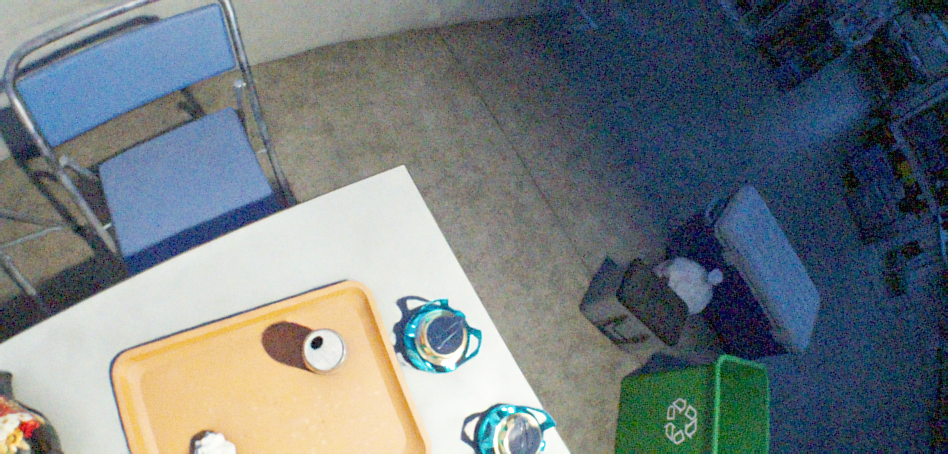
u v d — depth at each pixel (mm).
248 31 1164
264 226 514
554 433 568
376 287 548
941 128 3178
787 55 3438
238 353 443
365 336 515
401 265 574
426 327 501
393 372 499
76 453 312
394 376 499
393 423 488
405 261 578
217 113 784
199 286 452
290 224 530
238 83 693
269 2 1108
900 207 4258
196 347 420
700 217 1772
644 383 1311
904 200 4305
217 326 428
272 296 488
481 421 535
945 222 2806
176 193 694
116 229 619
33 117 424
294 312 485
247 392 431
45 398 315
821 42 3963
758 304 1461
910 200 3774
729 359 1037
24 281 557
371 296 520
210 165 742
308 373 470
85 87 473
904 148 3650
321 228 546
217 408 409
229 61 649
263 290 486
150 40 519
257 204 758
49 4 603
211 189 728
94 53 457
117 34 832
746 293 1486
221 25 598
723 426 1165
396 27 1596
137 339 396
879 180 2841
